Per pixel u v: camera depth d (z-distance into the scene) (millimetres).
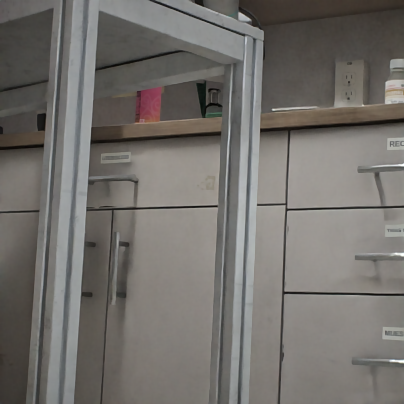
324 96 2477
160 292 2000
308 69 2509
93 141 2124
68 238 1204
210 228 1963
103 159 2114
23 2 1297
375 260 1781
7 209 2227
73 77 1214
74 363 1191
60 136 1206
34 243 2176
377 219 1795
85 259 2102
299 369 1830
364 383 1765
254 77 1459
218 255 1430
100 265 2081
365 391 1763
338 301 1810
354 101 2390
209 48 1394
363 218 1808
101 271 2078
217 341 1410
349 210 1824
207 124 1983
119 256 2061
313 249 1848
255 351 1879
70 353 1188
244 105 1437
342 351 1794
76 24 1222
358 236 1808
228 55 1422
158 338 1987
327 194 1850
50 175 1211
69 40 1218
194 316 1954
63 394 1179
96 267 2085
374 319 1772
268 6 2438
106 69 1654
